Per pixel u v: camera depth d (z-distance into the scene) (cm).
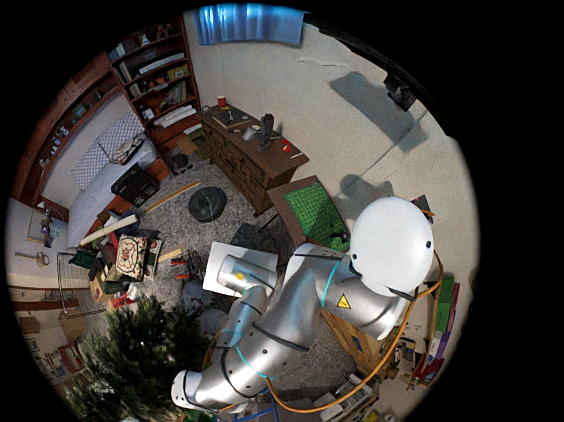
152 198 154.4
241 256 87.0
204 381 16.0
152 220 148.7
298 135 70.1
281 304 19.0
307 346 15.4
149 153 113.6
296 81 35.6
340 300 14.3
